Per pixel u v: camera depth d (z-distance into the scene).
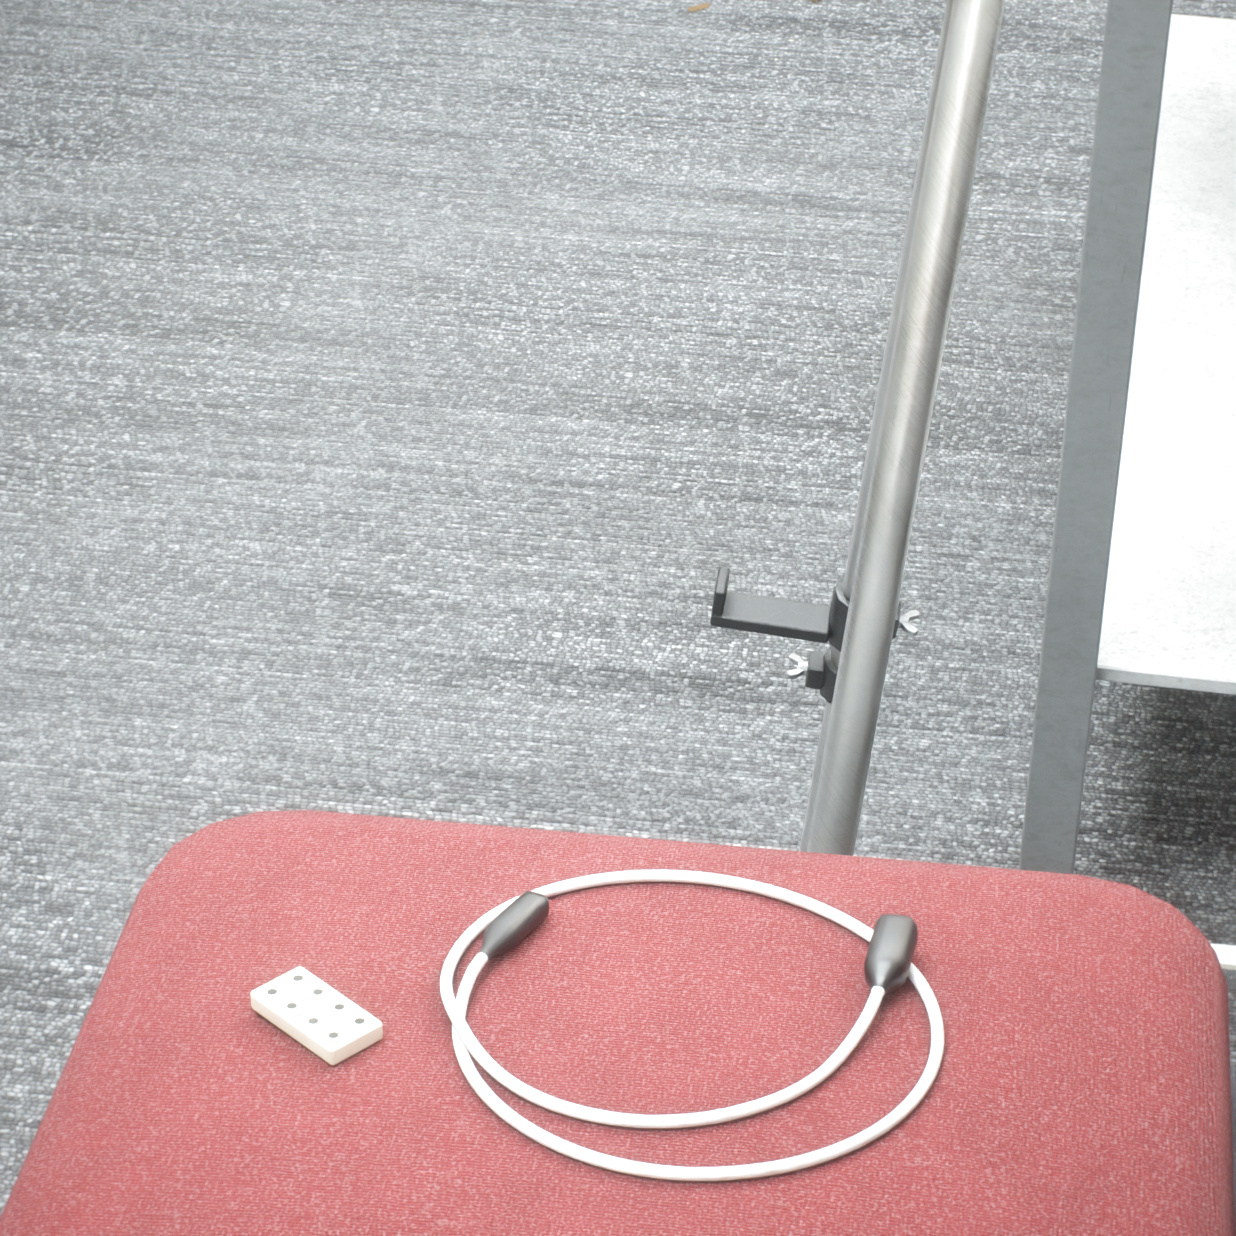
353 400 3.011
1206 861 2.486
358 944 1.213
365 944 1.213
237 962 1.207
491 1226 1.087
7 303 3.144
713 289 3.198
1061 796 2.298
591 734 2.600
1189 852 2.495
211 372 3.047
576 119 3.496
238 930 1.223
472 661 2.678
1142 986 1.207
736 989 1.194
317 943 1.215
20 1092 2.250
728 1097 1.143
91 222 3.282
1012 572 2.803
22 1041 2.292
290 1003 1.172
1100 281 2.088
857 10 3.740
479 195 3.348
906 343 1.551
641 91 3.555
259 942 1.217
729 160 3.425
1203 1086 1.167
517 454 2.941
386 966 1.202
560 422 2.988
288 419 2.981
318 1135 1.125
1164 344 2.650
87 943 2.379
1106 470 2.158
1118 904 1.249
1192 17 3.172
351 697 2.634
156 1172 1.112
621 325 3.136
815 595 2.768
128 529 2.827
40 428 2.959
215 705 2.621
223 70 3.574
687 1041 1.168
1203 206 2.849
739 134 3.475
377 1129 1.127
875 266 3.244
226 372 3.047
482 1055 1.149
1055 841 2.318
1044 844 2.321
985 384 3.061
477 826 1.290
